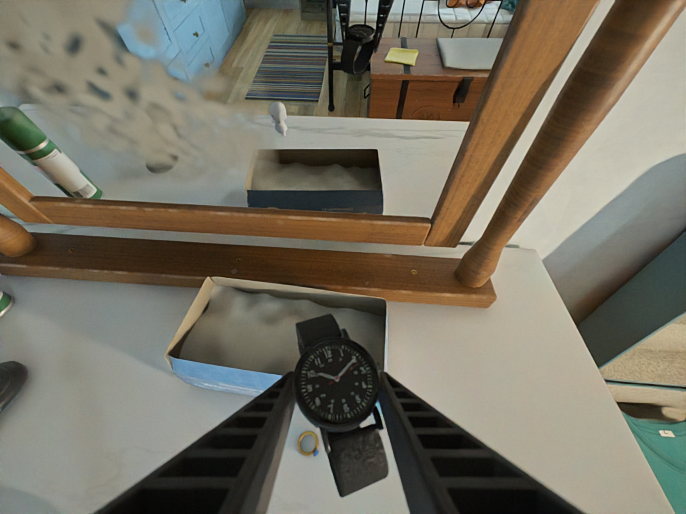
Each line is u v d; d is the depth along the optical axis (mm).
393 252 467
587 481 276
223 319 341
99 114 267
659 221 425
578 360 351
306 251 426
